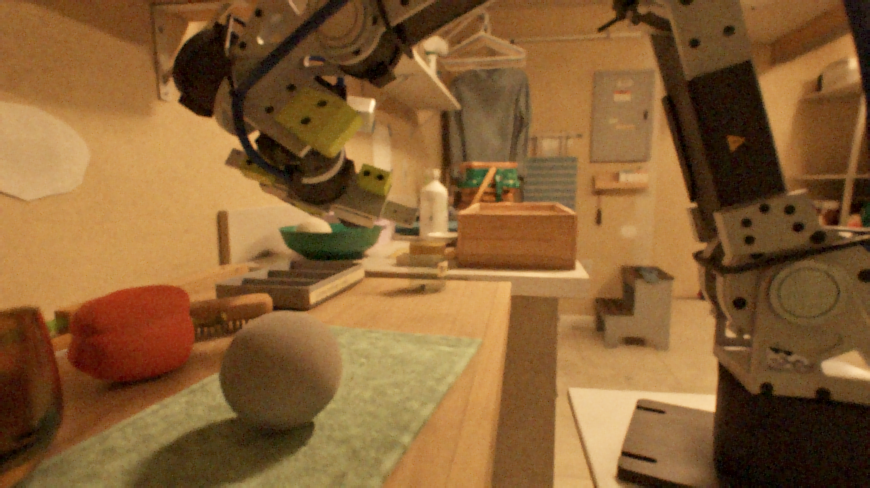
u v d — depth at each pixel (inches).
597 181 131.04
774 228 11.79
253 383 10.38
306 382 10.67
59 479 9.95
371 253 39.20
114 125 24.61
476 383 14.71
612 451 15.14
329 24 13.16
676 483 12.95
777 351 13.30
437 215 46.69
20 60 20.63
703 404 18.31
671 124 14.12
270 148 14.11
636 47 125.45
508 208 46.94
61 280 22.02
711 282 13.53
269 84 14.40
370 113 18.70
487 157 115.07
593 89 128.56
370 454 10.64
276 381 10.41
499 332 19.66
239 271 31.00
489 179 62.44
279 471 9.98
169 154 28.48
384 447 10.92
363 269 29.80
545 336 30.91
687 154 13.91
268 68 12.08
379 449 10.84
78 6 22.94
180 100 15.76
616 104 126.90
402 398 13.30
